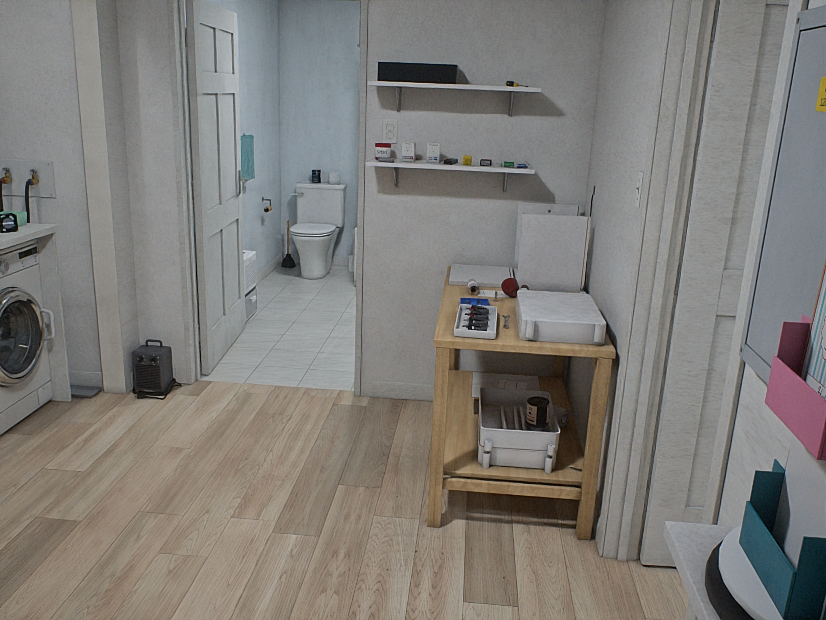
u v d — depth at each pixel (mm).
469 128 3637
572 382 3745
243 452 3396
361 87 3613
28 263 3557
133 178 3849
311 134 6724
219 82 4234
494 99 3590
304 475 3217
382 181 3745
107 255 3767
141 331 4085
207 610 2368
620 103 2922
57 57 3561
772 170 1292
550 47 3503
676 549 822
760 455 1356
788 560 734
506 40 3511
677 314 2415
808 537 642
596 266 3245
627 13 2892
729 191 2290
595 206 3370
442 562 2659
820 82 1134
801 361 720
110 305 3842
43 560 2580
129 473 3175
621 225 2754
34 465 3208
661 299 2429
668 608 2465
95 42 3478
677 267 2406
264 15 6045
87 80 3530
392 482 3189
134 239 3941
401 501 3044
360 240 3826
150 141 3787
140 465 3245
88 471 3177
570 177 3662
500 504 3051
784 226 1233
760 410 1368
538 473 2863
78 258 3837
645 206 2365
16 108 3646
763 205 1385
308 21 6456
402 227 3802
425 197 3749
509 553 2727
